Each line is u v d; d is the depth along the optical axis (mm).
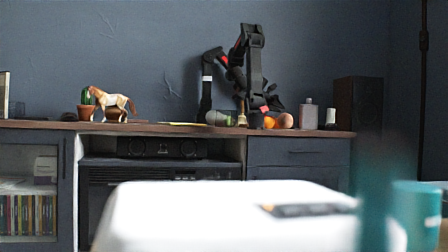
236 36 1994
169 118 1903
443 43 1848
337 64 2177
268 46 2048
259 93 1325
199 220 301
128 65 1837
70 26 1750
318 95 2144
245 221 304
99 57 1795
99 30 1791
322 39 2144
